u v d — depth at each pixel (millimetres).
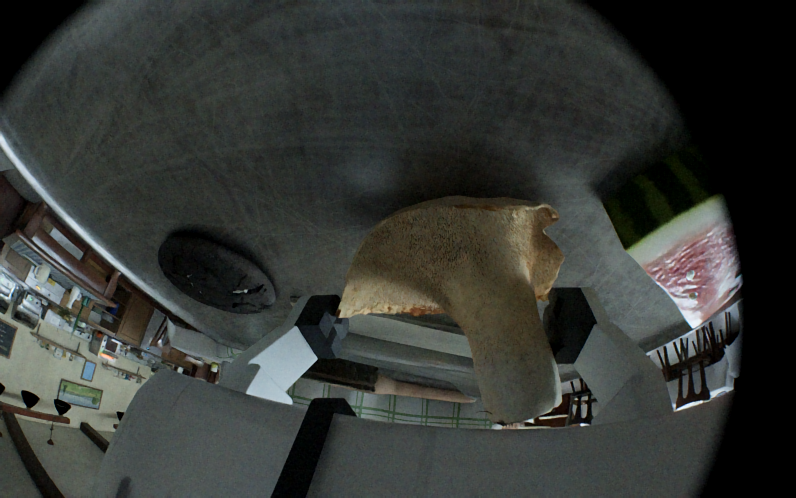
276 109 52
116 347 2971
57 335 2048
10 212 881
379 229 64
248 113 53
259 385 69
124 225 115
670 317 57
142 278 196
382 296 96
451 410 355
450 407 357
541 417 4379
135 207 98
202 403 55
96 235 129
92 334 2759
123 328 2968
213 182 81
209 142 63
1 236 839
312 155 66
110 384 3187
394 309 109
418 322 154
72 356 2270
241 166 73
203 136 61
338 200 83
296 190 81
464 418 341
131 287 3084
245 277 131
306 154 66
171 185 83
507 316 57
